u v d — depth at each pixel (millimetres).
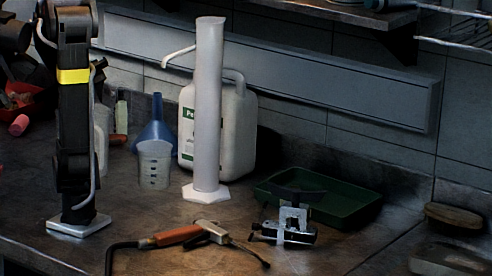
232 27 2310
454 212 2045
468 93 2017
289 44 2232
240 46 2267
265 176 2278
